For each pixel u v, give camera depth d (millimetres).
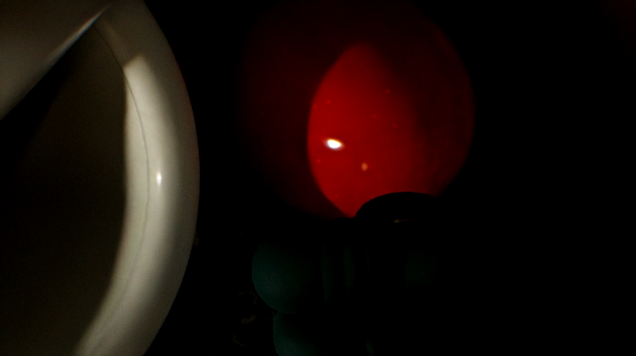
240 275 332
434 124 266
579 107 343
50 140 287
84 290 282
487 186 342
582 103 343
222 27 312
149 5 306
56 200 289
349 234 214
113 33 253
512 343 191
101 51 264
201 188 322
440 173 272
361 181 271
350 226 215
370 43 270
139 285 269
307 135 272
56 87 281
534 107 339
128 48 254
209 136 319
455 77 272
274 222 330
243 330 336
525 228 349
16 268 292
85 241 285
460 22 327
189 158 263
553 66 337
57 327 283
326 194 277
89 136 281
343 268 213
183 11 309
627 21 315
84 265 284
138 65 255
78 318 281
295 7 282
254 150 285
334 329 224
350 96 267
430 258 209
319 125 270
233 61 289
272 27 282
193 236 270
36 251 291
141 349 273
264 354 340
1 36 228
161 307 271
